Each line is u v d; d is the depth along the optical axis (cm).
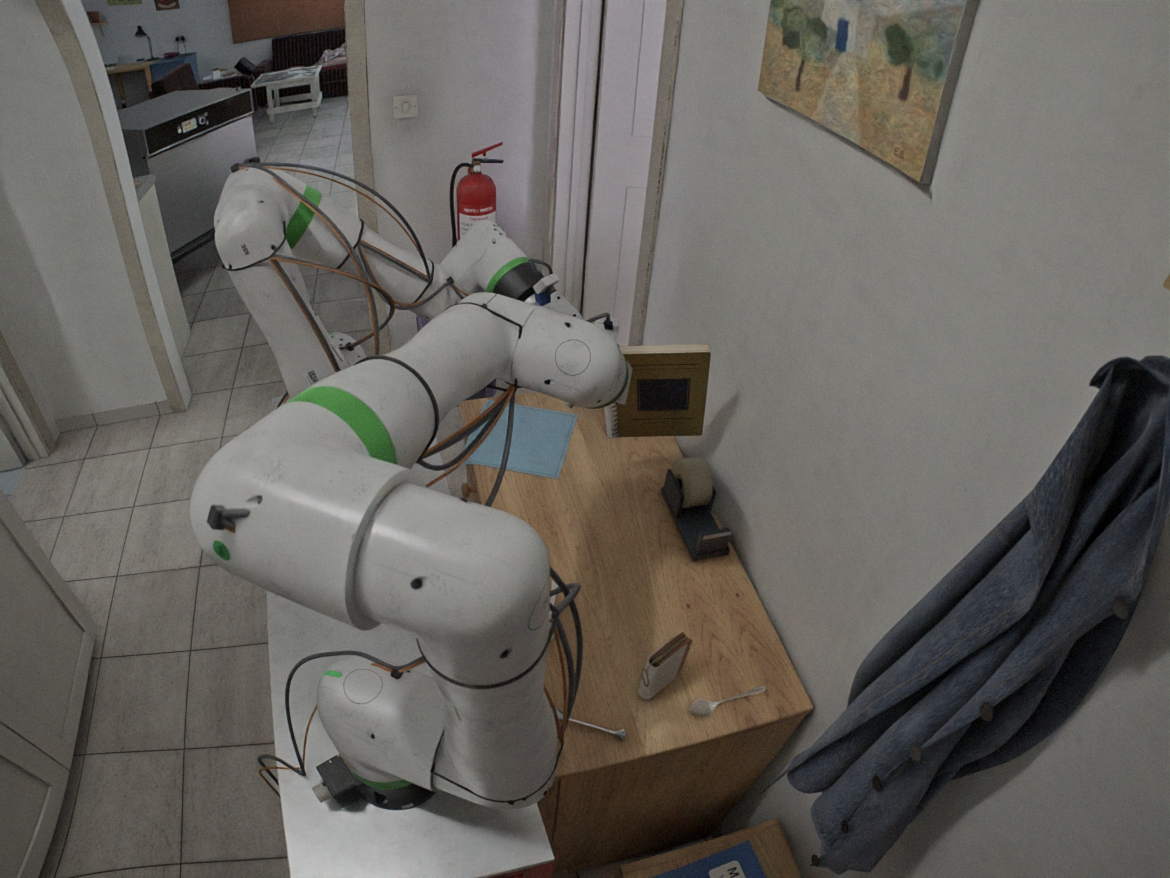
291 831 82.5
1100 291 46.3
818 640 103.5
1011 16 48.1
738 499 127.6
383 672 78.1
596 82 208.9
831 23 71.2
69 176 187.3
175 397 262.3
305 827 83.4
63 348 229.6
